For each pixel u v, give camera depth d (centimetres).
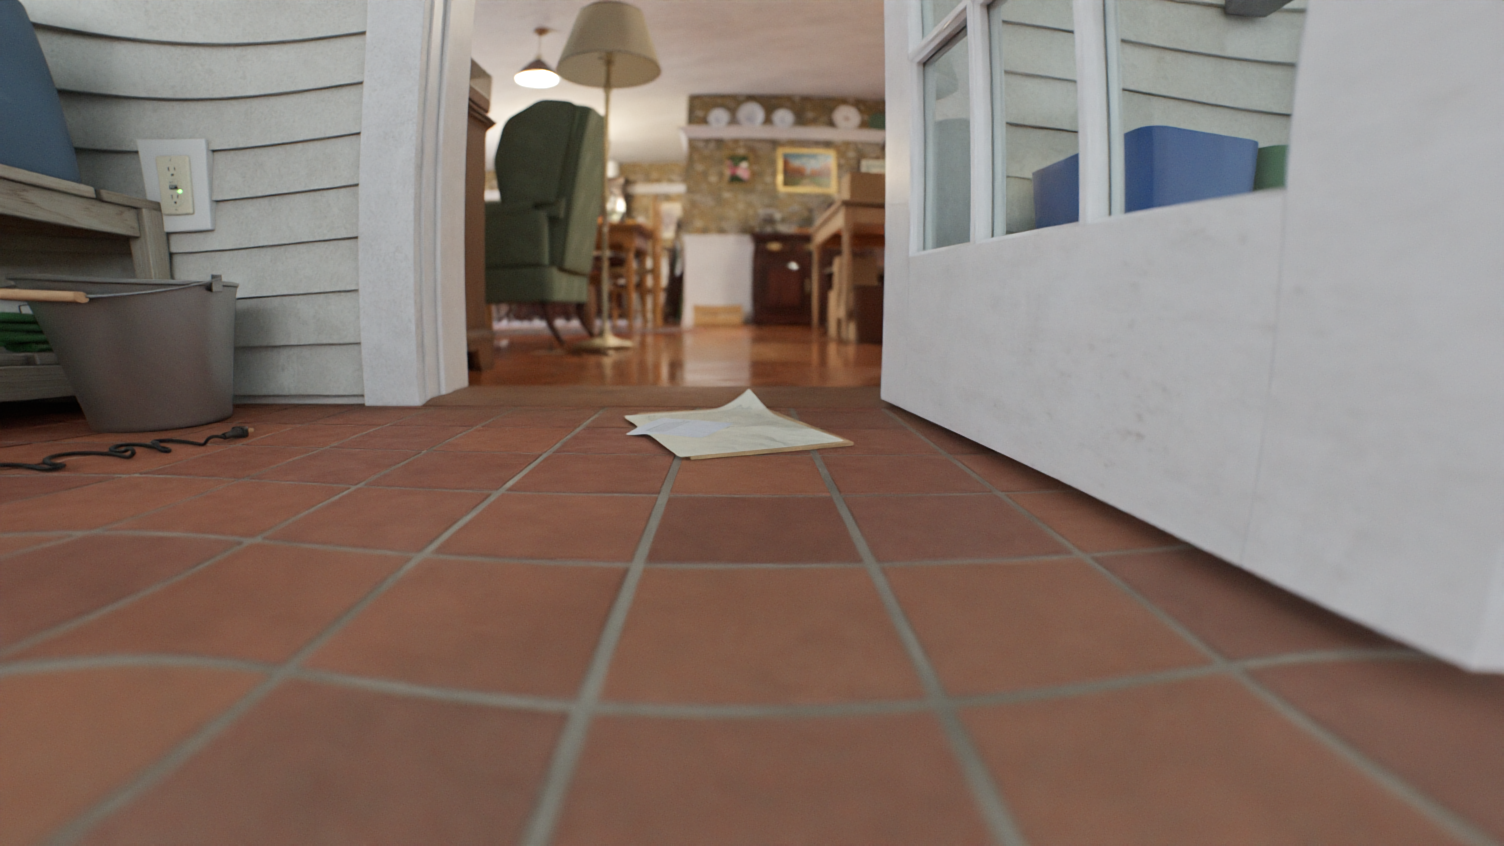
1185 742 21.0
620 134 718.4
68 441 70.4
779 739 23.3
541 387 122.5
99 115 95.3
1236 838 16.4
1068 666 27.6
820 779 20.9
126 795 17.8
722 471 64.8
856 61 486.6
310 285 101.6
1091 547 42.7
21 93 81.7
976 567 40.2
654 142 761.8
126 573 33.0
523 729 23.1
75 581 32.0
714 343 292.4
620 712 25.0
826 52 469.8
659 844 17.6
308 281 101.6
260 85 94.7
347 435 78.7
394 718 22.6
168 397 77.7
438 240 107.0
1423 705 22.6
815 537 46.2
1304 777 18.7
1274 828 16.7
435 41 97.4
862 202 307.4
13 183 79.7
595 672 28.1
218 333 84.0
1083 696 25.0
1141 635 29.7
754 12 398.1
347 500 50.9
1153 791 18.6
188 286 76.3
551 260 251.6
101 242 98.7
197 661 24.8
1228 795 18.1
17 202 79.9
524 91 543.0
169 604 29.5
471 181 153.2
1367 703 22.5
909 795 19.9
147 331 74.1
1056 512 51.0
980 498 55.5
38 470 56.0
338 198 99.8
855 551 43.4
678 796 19.9
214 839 16.0
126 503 46.0
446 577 37.0
